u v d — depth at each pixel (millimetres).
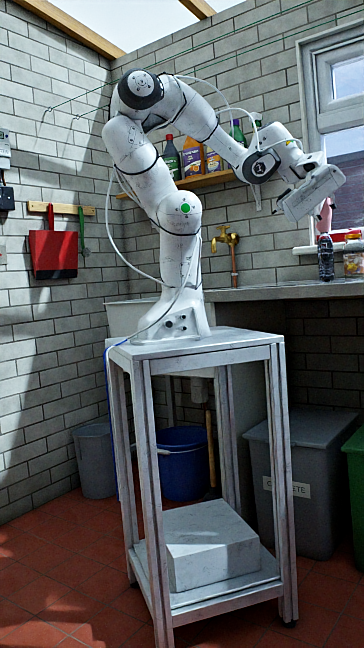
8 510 2011
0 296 2006
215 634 1269
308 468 1536
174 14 2259
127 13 2252
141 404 1110
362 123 1874
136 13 2252
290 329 2108
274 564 1321
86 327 2390
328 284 1363
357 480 1444
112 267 2543
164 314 1204
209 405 2409
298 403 2123
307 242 2019
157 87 1209
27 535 1885
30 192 2134
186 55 2263
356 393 1964
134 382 1103
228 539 1288
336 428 1626
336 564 1533
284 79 1995
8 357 2032
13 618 1390
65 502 2164
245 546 1280
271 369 1206
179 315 1264
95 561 1670
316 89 1950
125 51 2570
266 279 2150
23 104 2107
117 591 1491
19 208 2087
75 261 2283
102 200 2492
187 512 1461
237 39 2099
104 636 1293
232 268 2220
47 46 2214
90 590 1505
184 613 1171
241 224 2193
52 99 2237
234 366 1731
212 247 2075
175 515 1448
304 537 1578
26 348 2105
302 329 2075
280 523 1236
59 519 2004
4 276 2023
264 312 1928
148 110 1253
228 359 1170
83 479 2187
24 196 2108
